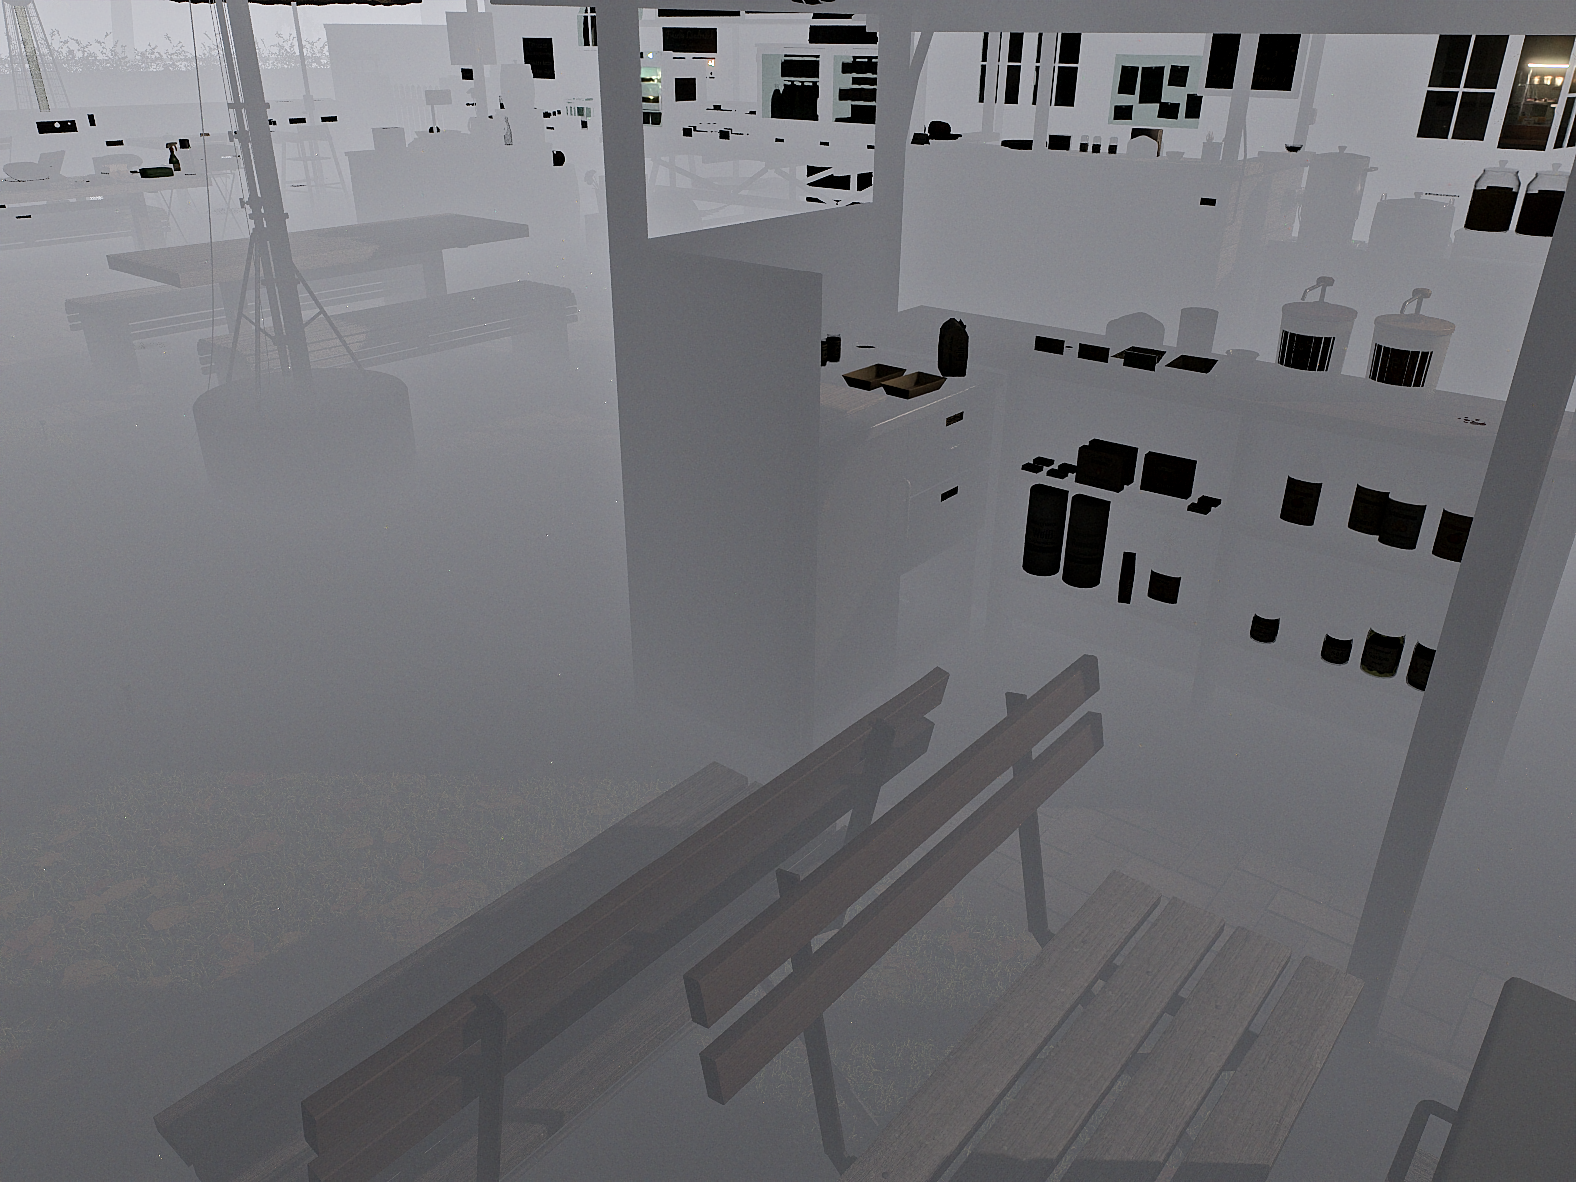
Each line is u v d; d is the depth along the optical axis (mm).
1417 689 2933
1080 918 1945
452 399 6263
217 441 4697
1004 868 2769
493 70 13933
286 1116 1582
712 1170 2024
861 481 2953
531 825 2873
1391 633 2923
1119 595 3362
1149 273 5506
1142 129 5425
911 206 6203
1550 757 3201
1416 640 3015
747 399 2721
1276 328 5612
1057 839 2865
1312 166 5359
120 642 3706
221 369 5639
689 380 2822
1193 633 3248
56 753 3178
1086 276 5709
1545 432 1707
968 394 3214
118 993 2358
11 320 7896
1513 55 7782
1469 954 2512
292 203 13310
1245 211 5363
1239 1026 1735
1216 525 3098
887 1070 2202
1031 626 3894
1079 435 3434
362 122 16094
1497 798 3031
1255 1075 1654
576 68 13203
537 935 1902
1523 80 10990
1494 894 2690
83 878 2691
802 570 2770
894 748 1875
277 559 4299
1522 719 3380
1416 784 2000
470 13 9642
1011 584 3720
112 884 2683
